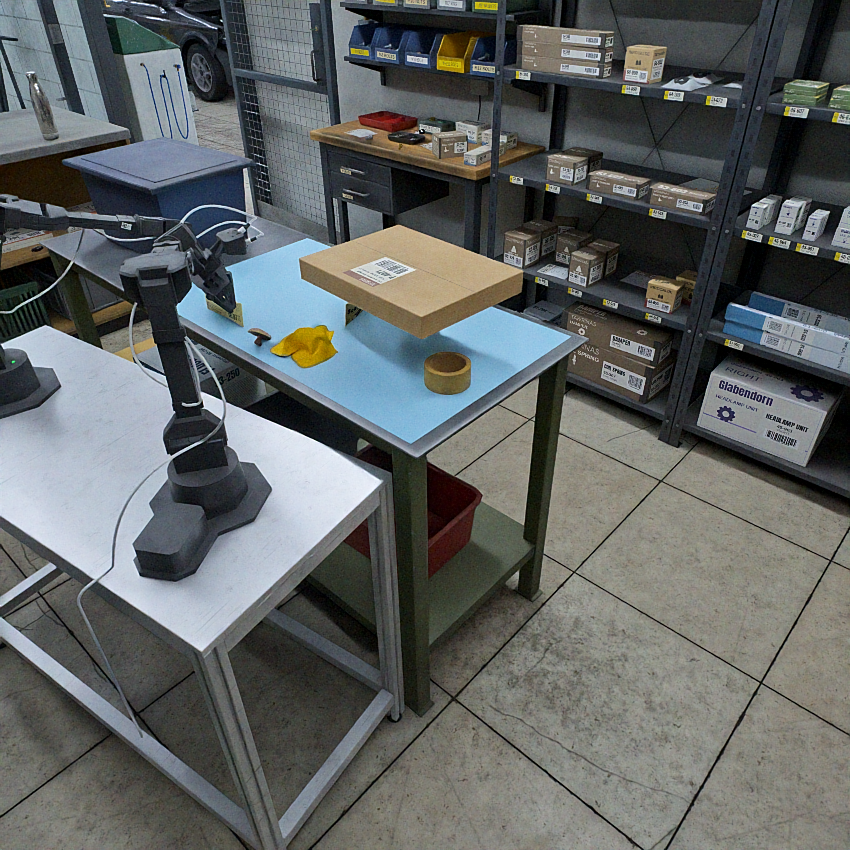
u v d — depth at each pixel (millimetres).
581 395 3033
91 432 1435
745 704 1825
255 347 1594
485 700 1842
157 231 1494
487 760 1709
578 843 1553
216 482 1177
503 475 2596
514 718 1799
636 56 2210
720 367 2529
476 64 2769
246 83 4121
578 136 2911
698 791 1647
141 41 5322
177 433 1150
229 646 1054
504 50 2688
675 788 1649
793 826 1577
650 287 2528
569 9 2682
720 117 2501
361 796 1643
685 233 2783
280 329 1664
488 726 1786
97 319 3464
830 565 2216
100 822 1600
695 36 2438
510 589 2150
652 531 2349
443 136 2845
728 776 1671
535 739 1752
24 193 3447
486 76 2762
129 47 5275
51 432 1436
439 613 1782
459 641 1995
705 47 2432
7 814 1617
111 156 2040
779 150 2405
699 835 1564
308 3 3610
